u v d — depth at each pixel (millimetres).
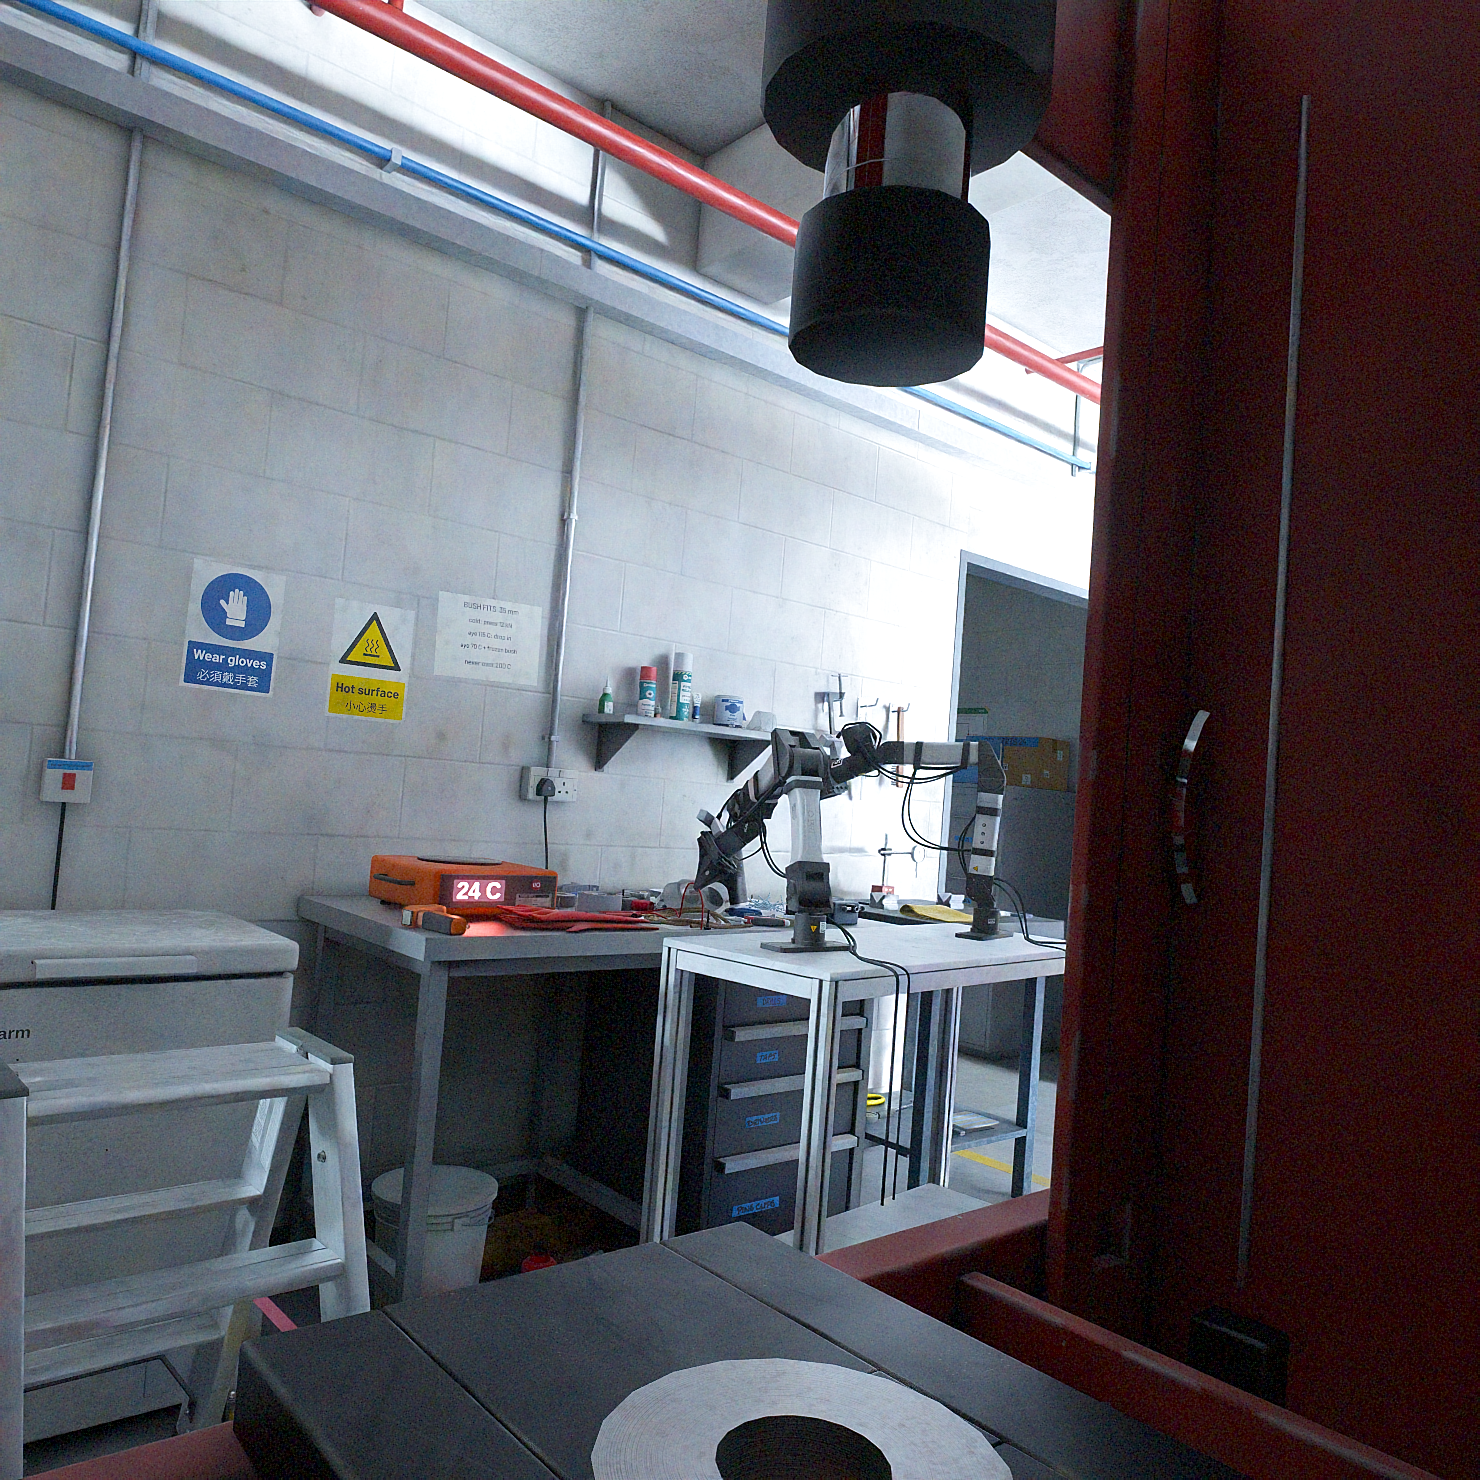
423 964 2213
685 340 3280
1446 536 476
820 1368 313
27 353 2262
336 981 2692
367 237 2715
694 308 3365
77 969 1818
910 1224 2526
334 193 2586
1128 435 521
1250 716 532
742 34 2814
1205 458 561
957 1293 471
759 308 3532
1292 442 437
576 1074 3134
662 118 3196
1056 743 5847
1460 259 481
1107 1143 518
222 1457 292
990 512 4304
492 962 2279
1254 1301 506
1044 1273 503
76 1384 1856
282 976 2080
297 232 2607
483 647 2930
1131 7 527
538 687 3039
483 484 2925
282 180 2541
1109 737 514
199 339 2473
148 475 2411
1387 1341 465
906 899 3906
